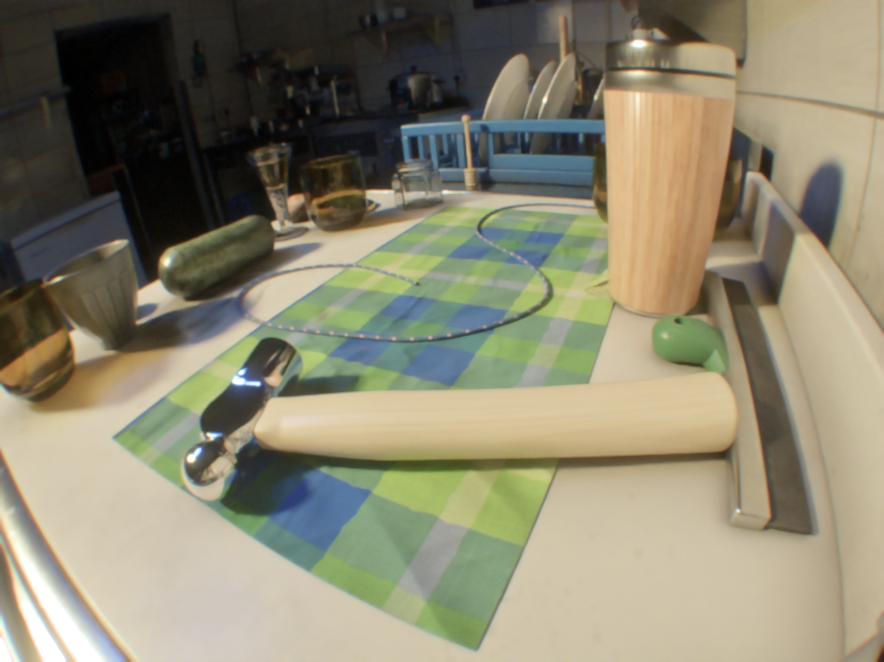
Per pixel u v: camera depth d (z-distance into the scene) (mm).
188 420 232
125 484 190
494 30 2294
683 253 253
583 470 183
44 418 242
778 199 327
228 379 266
